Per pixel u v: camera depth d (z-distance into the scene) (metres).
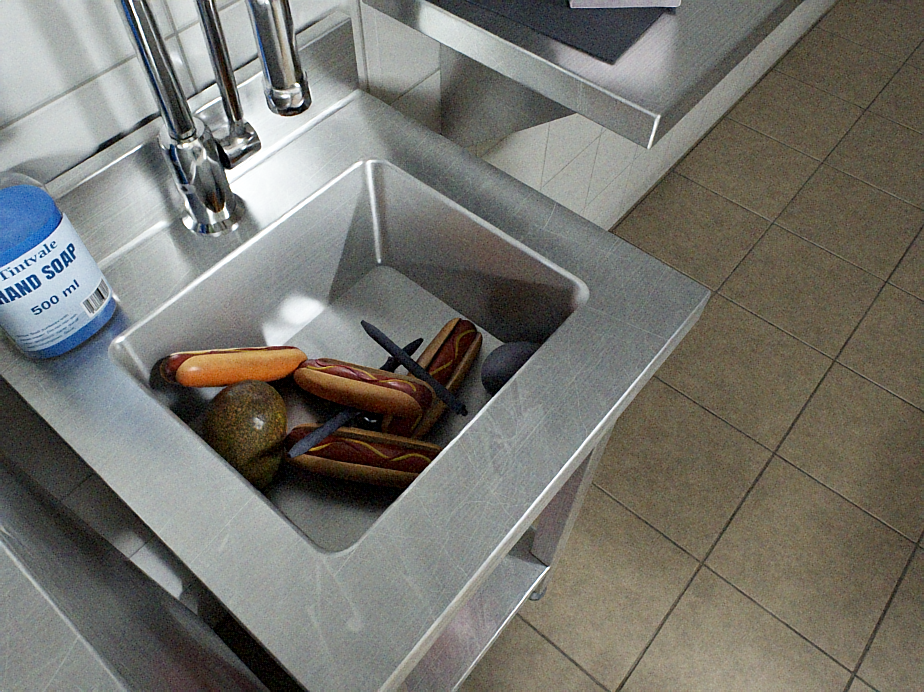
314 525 0.626
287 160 0.668
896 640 1.273
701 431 1.502
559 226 0.625
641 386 0.568
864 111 2.093
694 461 1.463
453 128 0.933
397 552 0.463
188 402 0.666
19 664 0.294
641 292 0.585
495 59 0.641
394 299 0.766
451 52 0.844
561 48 0.614
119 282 0.586
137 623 0.466
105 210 0.568
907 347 1.626
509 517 0.477
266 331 0.701
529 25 0.629
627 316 0.571
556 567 1.209
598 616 1.292
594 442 0.536
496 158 1.126
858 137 2.027
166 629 0.584
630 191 1.783
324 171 0.661
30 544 0.370
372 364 0.721
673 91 0.583
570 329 0.563
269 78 0.393
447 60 0.857
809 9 2.189
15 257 0.465
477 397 0.700
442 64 0.867
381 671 0.424
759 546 1.366
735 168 1.951
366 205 0.714
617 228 1.823
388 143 0.683
